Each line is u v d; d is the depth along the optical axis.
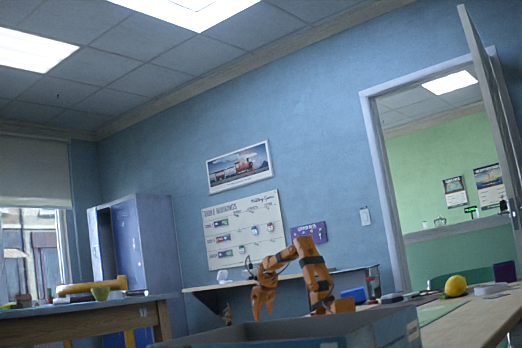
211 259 4.611
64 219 5.293
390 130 7.704
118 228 4.775
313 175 4.057
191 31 3.822
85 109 5.041
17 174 4.828
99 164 5.793
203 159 4.790
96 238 4.792
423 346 0.910
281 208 4.218
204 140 4.800
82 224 5.428
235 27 3.873
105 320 2.479
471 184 6.957
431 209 7.295
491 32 3.260
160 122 5.196
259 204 4.330
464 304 1.387
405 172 7.589
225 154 4.609
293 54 4.258
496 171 6.736
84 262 5.325
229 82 4.666
